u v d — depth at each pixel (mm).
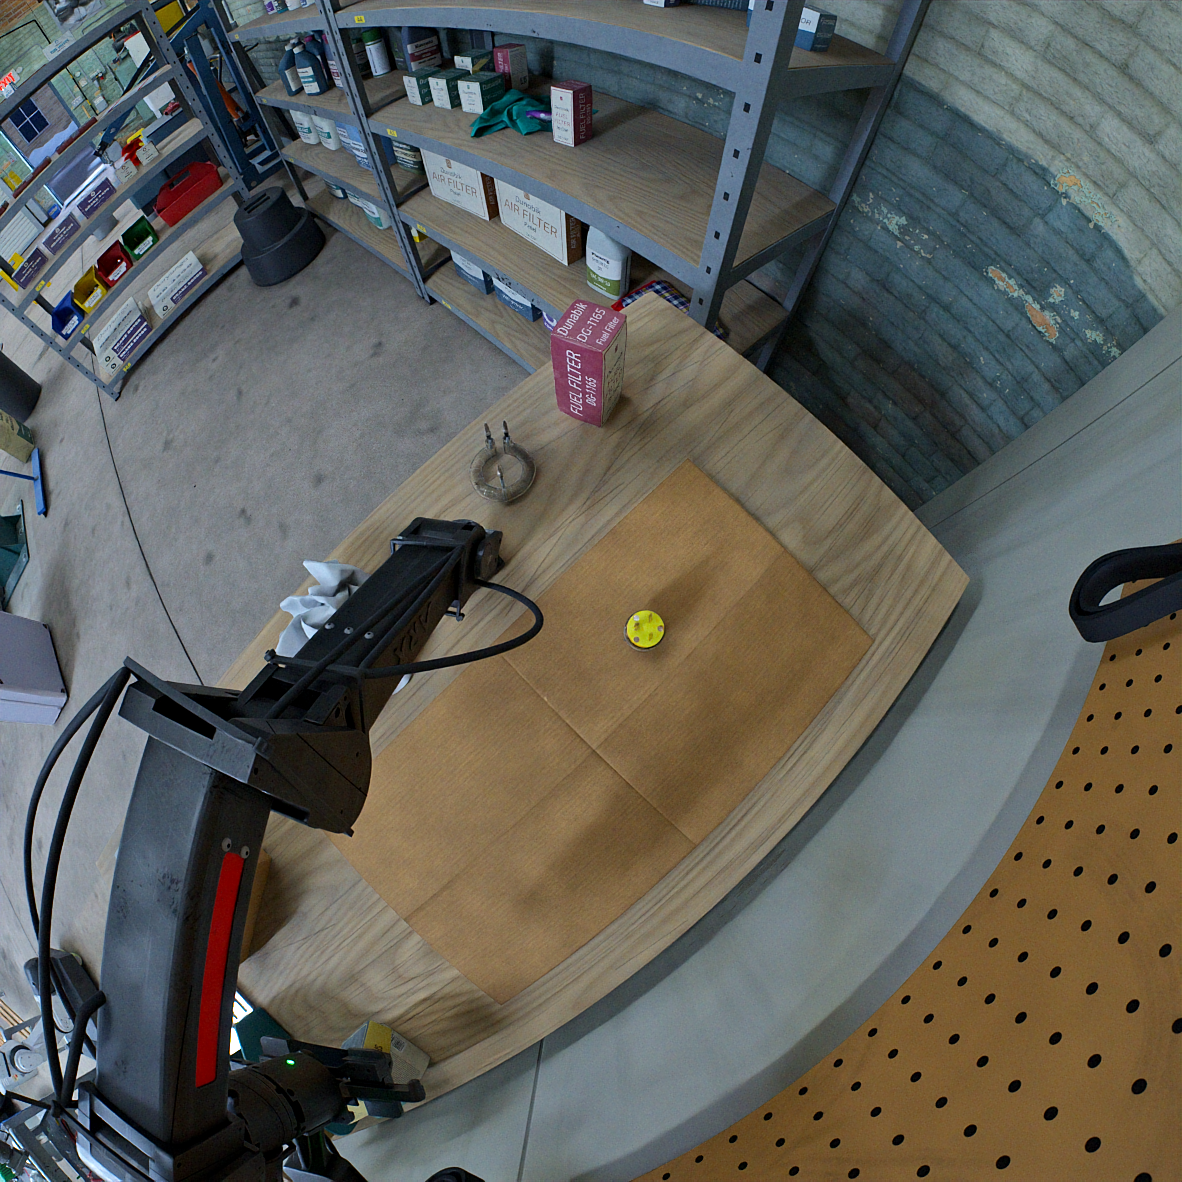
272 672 244
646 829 503
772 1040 269
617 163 780
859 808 489
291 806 188
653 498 585
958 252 662
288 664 252
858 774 554
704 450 605
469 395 1631
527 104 799
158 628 1429
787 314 1143
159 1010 86
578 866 492
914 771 450
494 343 1592
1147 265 335
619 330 473
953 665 539
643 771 517
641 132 819
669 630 551
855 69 379
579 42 418
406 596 326
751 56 321
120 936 98
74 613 1427
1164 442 303
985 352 783
